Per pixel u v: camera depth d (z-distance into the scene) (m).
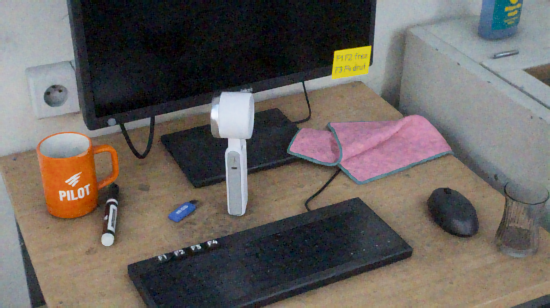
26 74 1.326
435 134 1.405
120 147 1.386
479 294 1.077
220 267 1.096
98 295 1.073
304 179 1.306
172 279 1.075
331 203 1.250
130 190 1.278
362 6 1.337
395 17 1.593
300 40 1.316
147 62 1.218
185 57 1.241
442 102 1.507
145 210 1.233
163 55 1.224
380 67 1.637
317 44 1.334
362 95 1.548
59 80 1.315
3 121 1.358
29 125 1.381
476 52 1.473
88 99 1.205
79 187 1.191
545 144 1.278
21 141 1.389
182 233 1.186
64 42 1.338
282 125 1.420
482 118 1.409
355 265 1.102
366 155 1.358
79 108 1.353
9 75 1.325
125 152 1.372
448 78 1.474
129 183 1.294
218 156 1.338
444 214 1.188
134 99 1.237
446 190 1.218
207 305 1.033
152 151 1.375
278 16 1.278
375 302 1.064
